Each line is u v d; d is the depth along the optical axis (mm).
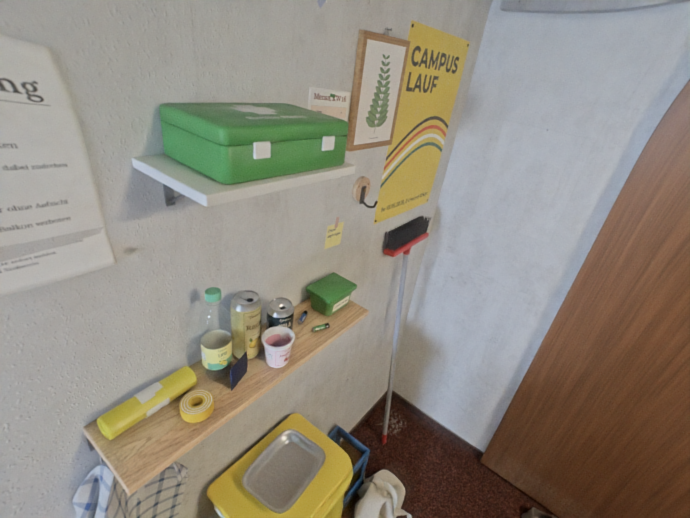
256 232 824
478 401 1900
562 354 1511
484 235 1580
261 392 799
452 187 1594
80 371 630
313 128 585
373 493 1655
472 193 1550
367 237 1255
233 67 626
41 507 698
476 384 1872
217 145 482
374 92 938
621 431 1473
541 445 1715
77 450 693
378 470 1885
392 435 2069
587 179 1289
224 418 730
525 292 1558
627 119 1172
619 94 1164
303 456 1158
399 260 1577
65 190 505
